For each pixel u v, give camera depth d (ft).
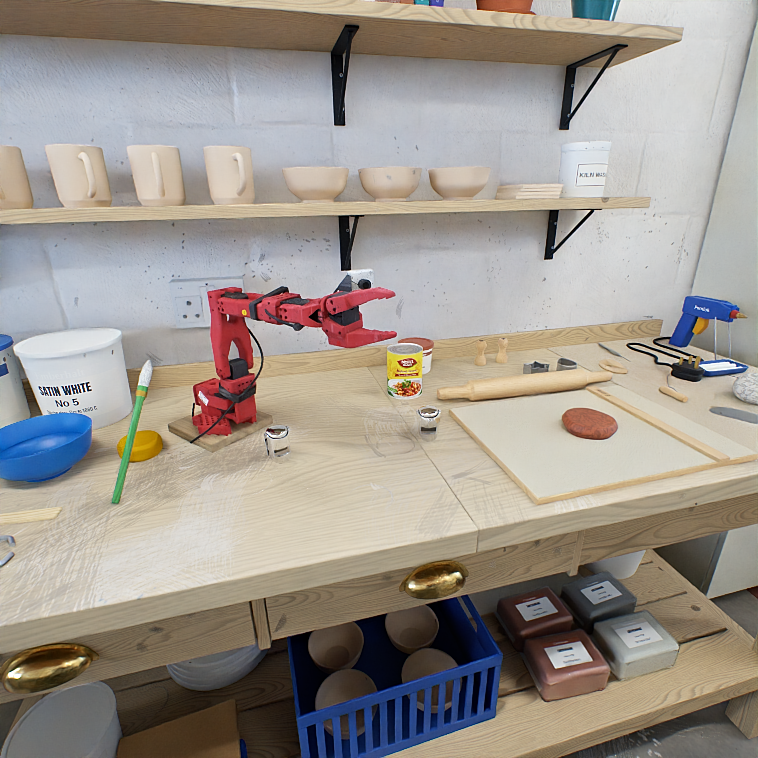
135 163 2.541
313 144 3.167
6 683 1.652
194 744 2.718
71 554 1.806
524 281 3.973
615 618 3.570
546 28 2.633
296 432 2.723
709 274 4.217
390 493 2.144
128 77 2.783
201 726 2.811
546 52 3.039
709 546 4.528
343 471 2.324
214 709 2.903
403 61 3.118
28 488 2.232
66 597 1.609
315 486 2.207
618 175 3.830
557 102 3.488
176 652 1.870
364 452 2.495
